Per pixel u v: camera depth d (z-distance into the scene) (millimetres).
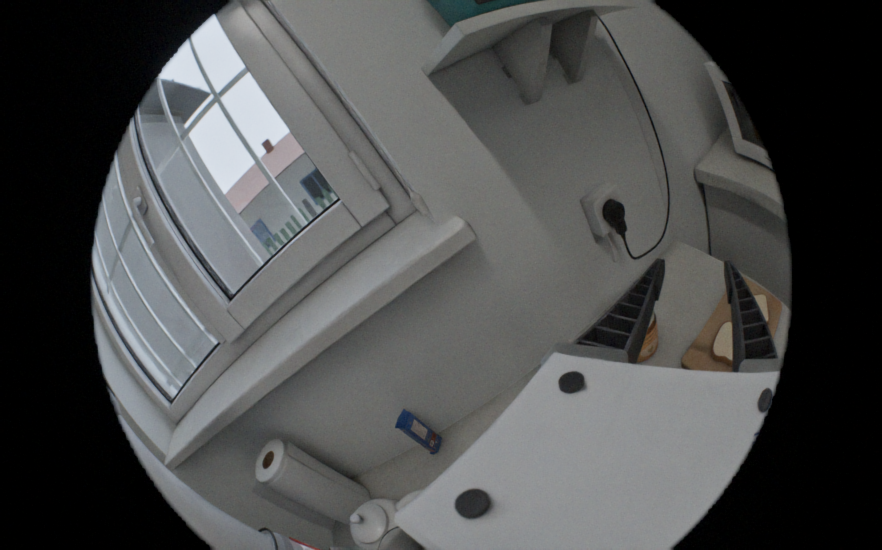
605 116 421
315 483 419
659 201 517
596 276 534
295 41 385
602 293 555
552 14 218
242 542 158
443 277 458
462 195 420
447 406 557
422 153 385
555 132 415
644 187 493
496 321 510
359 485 521
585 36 270
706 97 452
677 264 507
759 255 399
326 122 443
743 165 370
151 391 520
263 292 519
